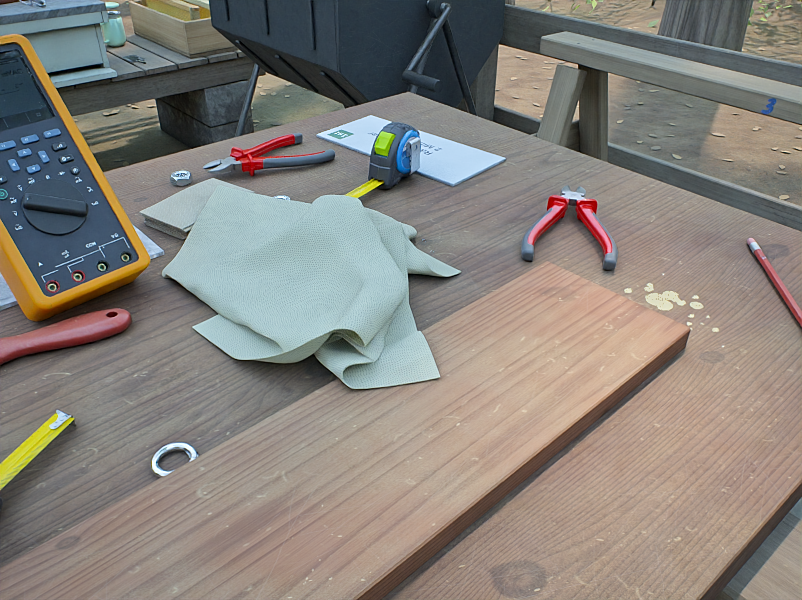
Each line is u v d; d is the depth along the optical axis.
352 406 0.464
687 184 1.885
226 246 0.679
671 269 0.649
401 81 1.686
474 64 1.826
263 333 0.539
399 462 0.422
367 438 0.439
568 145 1.690
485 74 2.215
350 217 0.622
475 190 0.792
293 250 0.612
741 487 0.431
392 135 0.766
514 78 3.816
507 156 0.877
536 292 0.581
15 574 0.357
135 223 0.722
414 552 0.371
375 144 0.771
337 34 1.513
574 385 0.482
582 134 1.685
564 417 0.456
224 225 0.700
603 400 0.472
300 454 0.428
